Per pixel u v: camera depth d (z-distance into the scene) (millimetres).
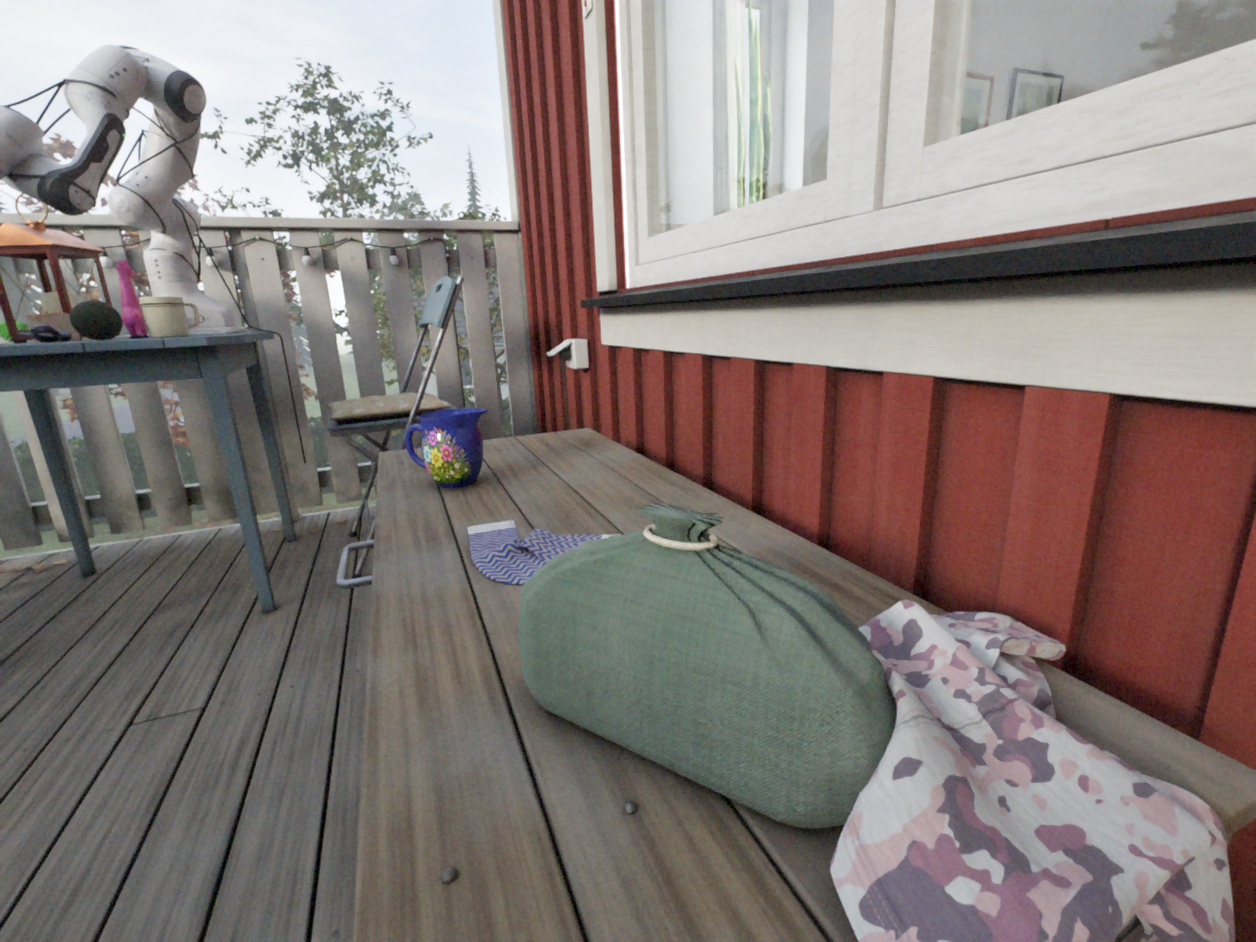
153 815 912
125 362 1310
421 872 292
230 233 1975
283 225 1992
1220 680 432
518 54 1969
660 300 1097
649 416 1405
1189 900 259
